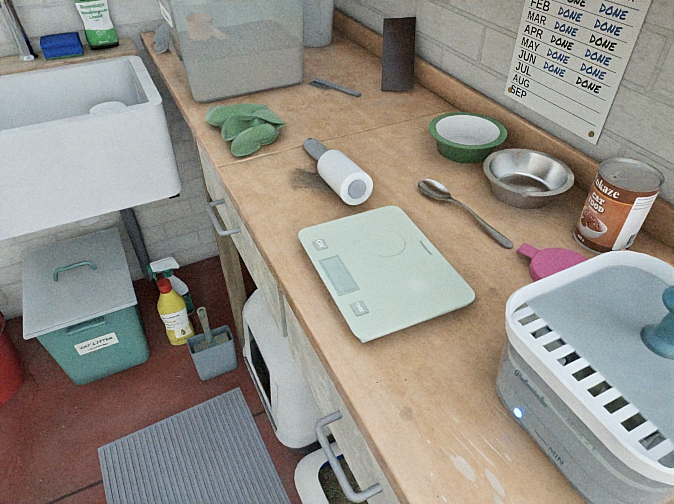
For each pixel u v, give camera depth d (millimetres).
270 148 888
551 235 698
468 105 968
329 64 1189
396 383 517
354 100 1037
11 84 1199
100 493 1287
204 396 1502
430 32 1033
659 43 623
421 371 528
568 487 436
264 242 691
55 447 1383
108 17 1268
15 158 1006
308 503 1157
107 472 1322
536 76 812
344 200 717
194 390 1518
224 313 1754
